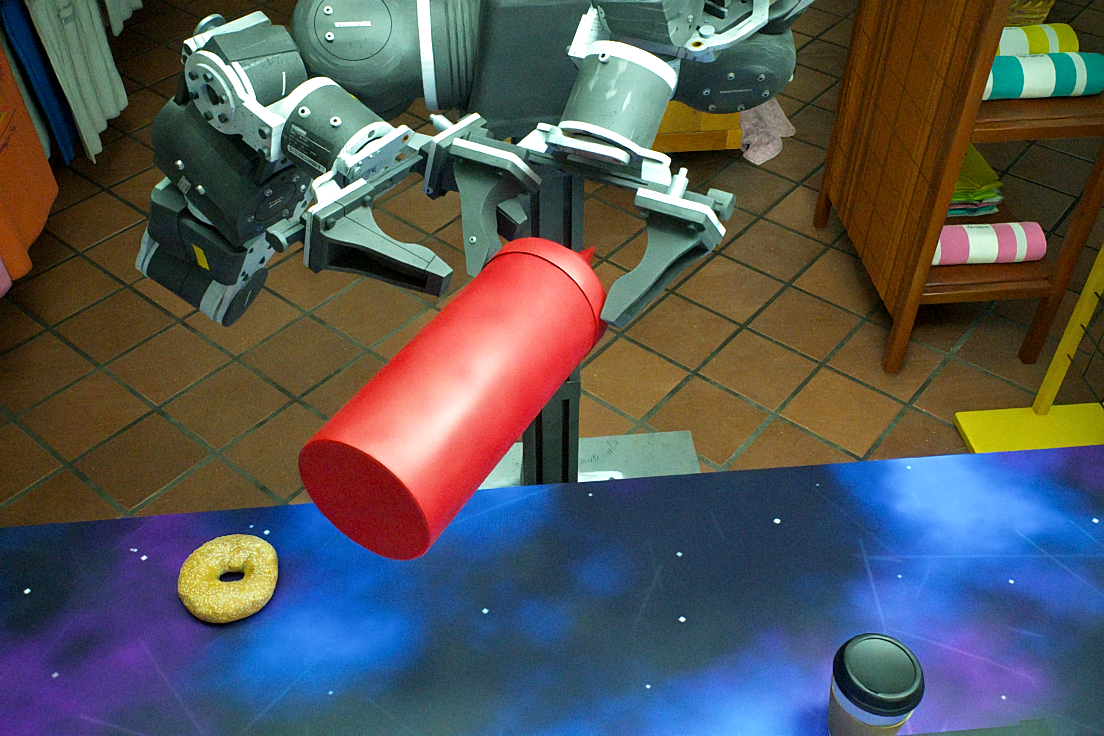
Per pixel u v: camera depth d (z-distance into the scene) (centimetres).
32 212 231.6
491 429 51.7
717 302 247.7
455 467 49.5
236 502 202.0
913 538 99.9
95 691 87.8
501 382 52.6
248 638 91.5
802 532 100.3
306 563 97.4
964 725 85.9
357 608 93.8
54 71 254.7
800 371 230.1
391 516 49.4
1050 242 265.9
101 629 92.2
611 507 102.4
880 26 221.6
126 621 92.8
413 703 87.0
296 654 90.4
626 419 218.8
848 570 97.1
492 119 85.1
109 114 273.2
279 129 63.3
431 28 82.0
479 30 81.4
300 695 87.5
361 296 248.8
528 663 89.7
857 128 237.9
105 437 214.7
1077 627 92.8
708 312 245.0
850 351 235.0
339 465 49.0
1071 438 211.4
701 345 236.3
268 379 227.7
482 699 87.3
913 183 209.6
